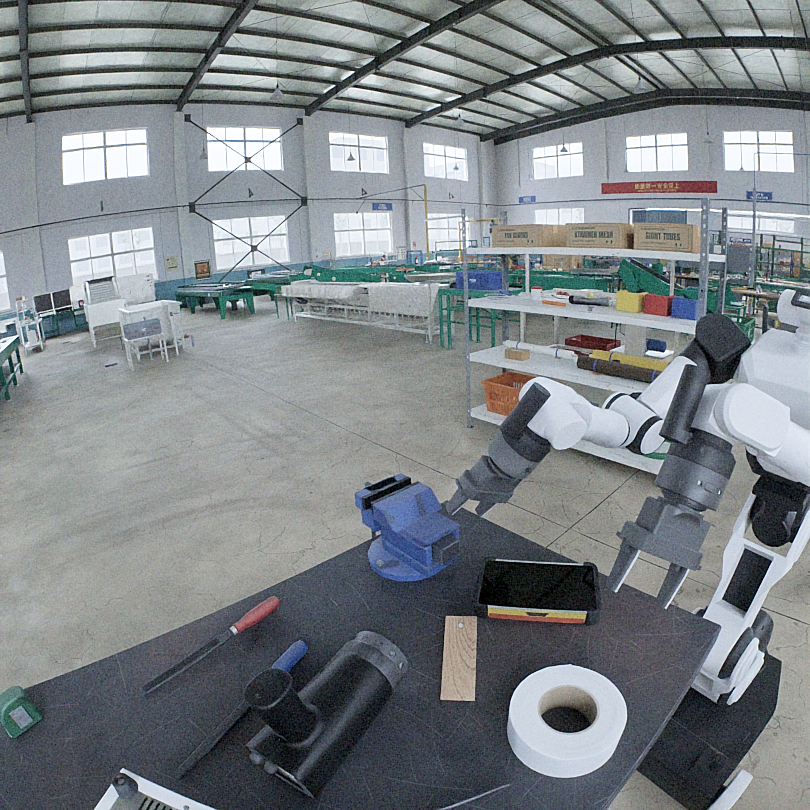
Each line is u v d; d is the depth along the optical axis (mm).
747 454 885
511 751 513
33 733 455
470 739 537
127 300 14005
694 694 1166
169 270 16611
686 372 517
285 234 19750
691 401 506
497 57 15023
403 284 7688
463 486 806
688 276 10272
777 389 729
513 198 27336
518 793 451
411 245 24207
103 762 446
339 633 741
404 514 873
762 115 15385
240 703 589
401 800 451
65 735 471
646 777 1014
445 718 573
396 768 497
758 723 997
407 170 22841
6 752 404
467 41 13589
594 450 3005
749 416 467
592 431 797
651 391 906
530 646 693
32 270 12731
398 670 589
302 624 761
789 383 706
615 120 20909
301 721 444
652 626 698
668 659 624
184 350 8020
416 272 11722
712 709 1095
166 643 693
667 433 514
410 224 23831
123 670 619
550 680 568
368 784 474
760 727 982
